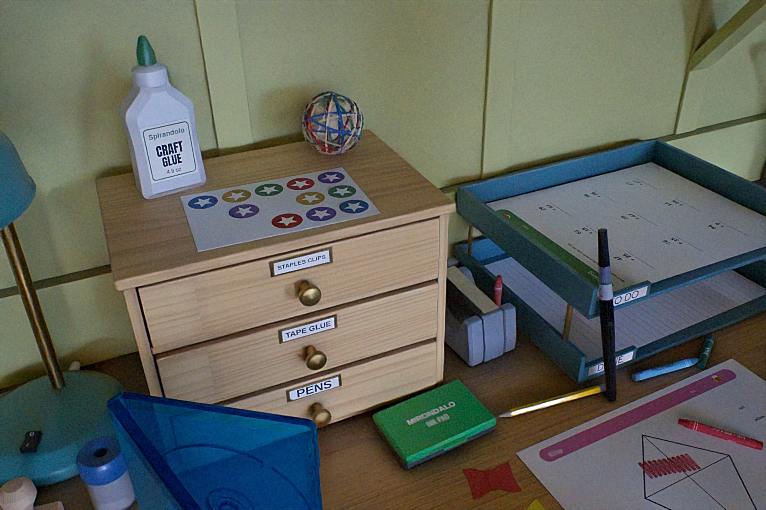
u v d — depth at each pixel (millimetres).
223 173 644
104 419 644
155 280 504
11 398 667
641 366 722
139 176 587
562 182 894
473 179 870
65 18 596
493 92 813
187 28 641
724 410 665
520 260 742
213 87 671
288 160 666
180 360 548
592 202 842
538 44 814
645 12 859
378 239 570
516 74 821
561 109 876
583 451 626
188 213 577
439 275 622
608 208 828
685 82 941
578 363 690
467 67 788
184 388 563
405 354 647
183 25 639
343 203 584
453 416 645
